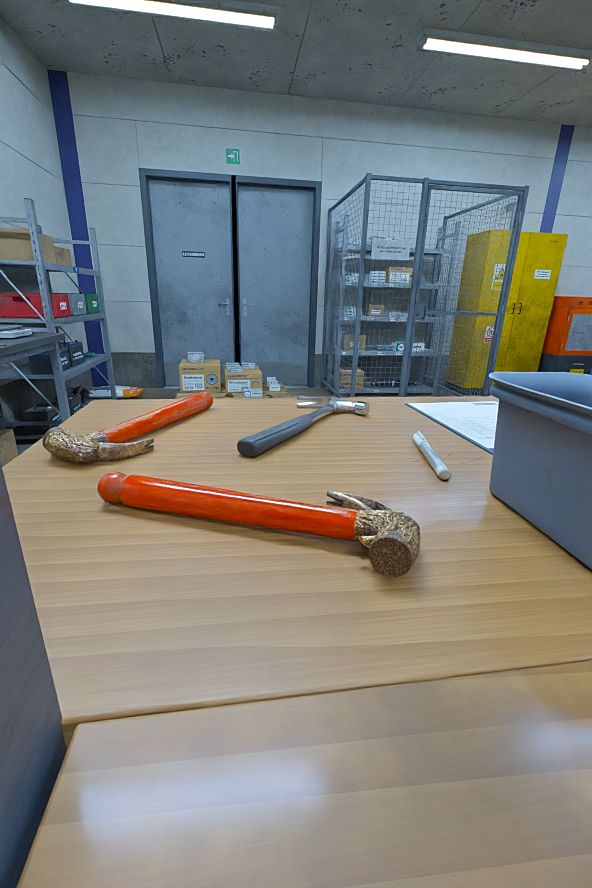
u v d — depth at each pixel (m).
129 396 4.429
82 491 0.451
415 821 0.175
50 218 3.931
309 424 0.672
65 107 4.026
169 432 0.650
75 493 0.446
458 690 0.234
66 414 2.643
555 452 0.365
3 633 0.163
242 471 0.515
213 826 0.171
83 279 4.557
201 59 3.662
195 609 0.288
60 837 0.166
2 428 2.964
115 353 4.876
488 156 4.763
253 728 0.210
